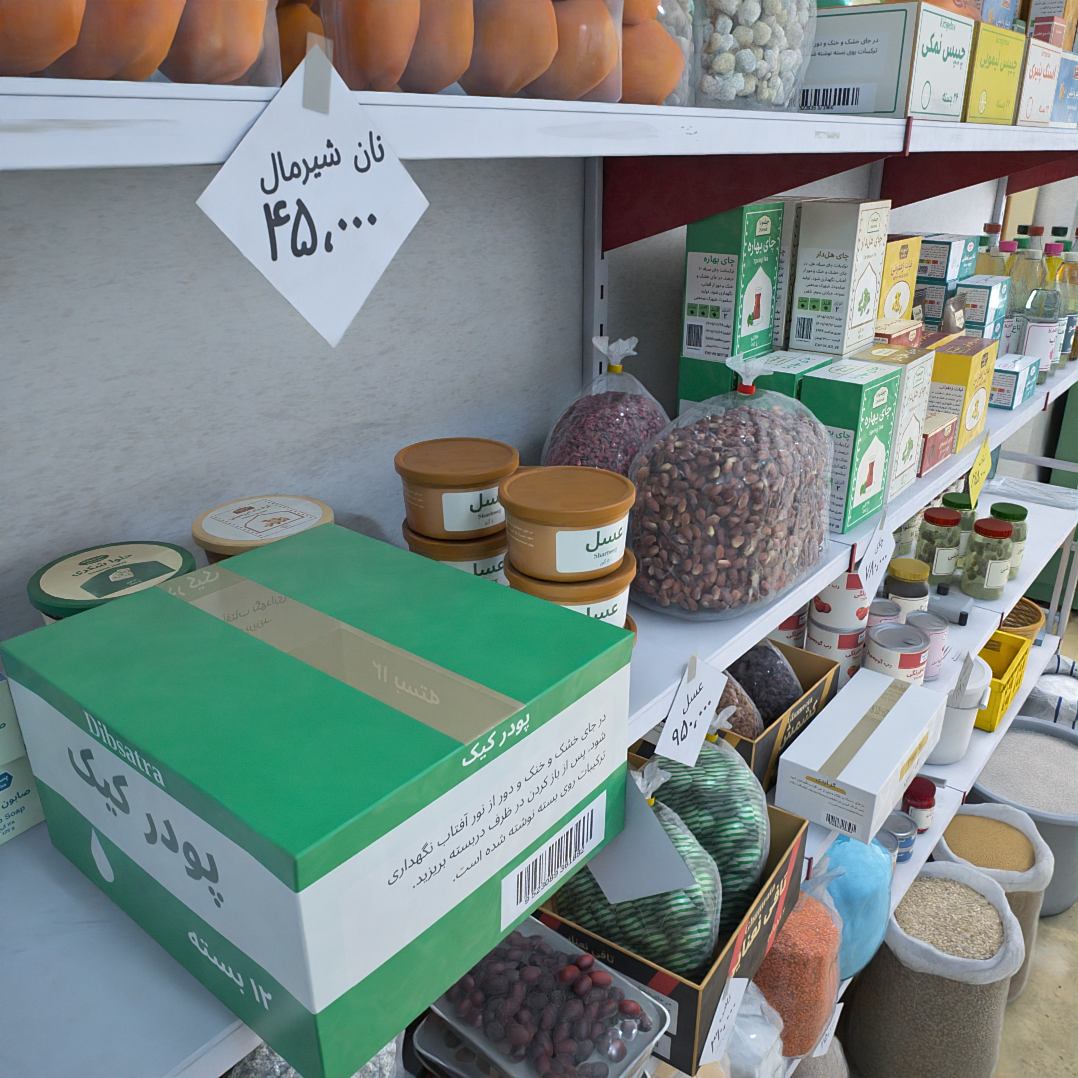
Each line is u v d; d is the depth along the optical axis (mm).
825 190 1703
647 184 1126
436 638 579
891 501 1238
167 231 769
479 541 800
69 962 542
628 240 1167
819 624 1665
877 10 939
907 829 1920
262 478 902
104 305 744
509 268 1100
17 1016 507
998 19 1489
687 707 854
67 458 751
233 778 451
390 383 1000
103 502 783
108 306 746
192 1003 516
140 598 631
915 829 1920
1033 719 2598
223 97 374
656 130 605
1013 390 1645
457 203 1011
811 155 992
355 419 975
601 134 563
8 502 723
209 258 804
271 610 614
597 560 720
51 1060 483
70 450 751
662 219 1128
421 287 1001
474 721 495
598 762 591
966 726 2193
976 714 2212
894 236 1496
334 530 741
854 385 1068
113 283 745
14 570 739
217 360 834
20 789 637
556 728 542
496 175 1047
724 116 664
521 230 1100
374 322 963
